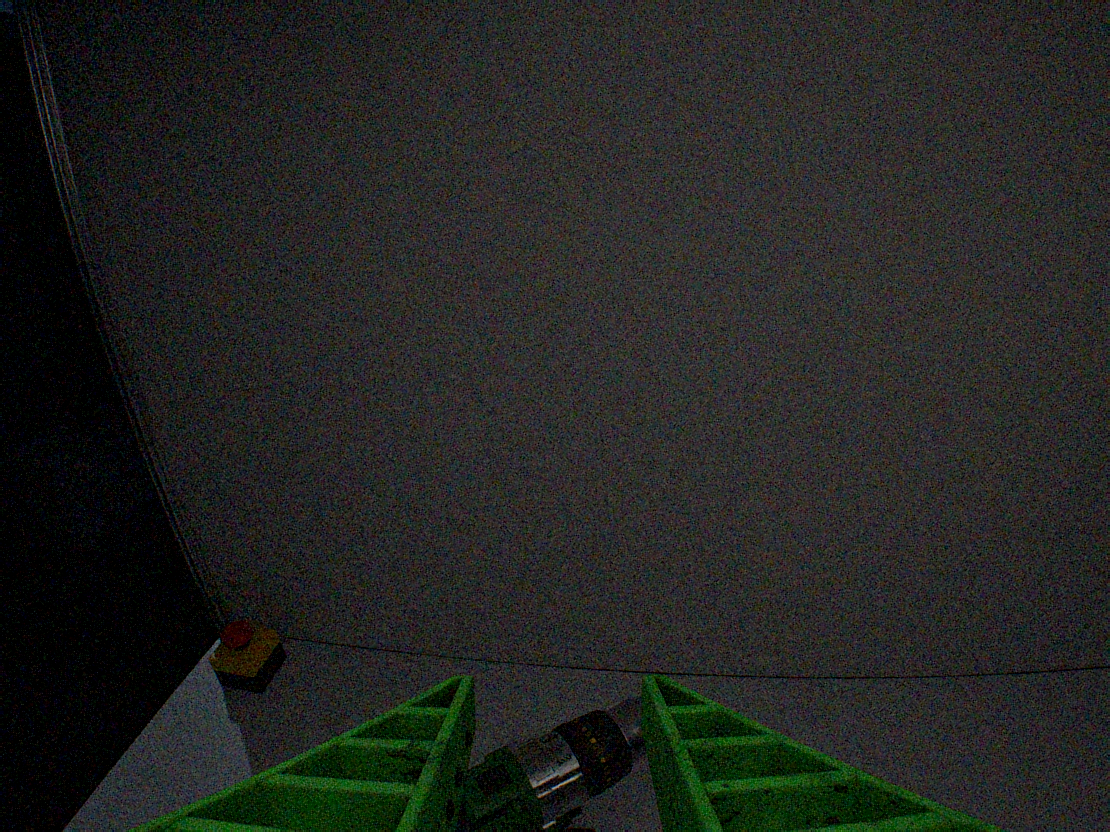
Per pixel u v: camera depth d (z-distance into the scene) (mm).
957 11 379
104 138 532
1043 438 507
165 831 60
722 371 536
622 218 493
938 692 628
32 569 2427
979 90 399
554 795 368
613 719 412
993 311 469
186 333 615
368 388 605
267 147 513
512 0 432
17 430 3482
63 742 1562
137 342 632
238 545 742
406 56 463
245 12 463
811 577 616
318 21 459
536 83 457
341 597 748
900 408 521
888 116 422
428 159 497
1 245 3315
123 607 2181
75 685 1787
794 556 608
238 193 537
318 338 590
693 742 87
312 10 456
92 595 2252
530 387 575
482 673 733
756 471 573
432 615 732
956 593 595
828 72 417
